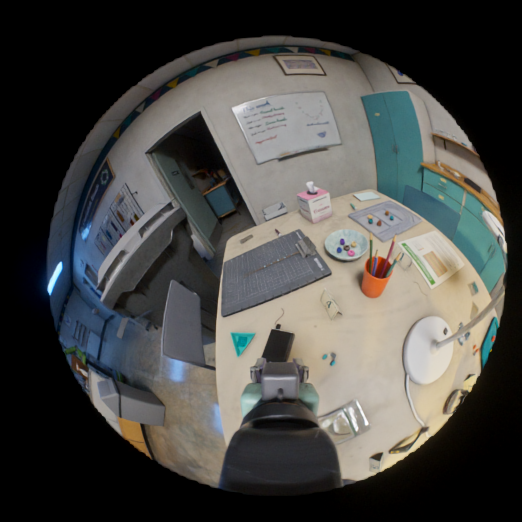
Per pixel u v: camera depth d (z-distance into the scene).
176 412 0.624
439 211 0.346
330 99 0.819
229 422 0.189
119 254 0.424
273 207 1.825
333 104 0.877
